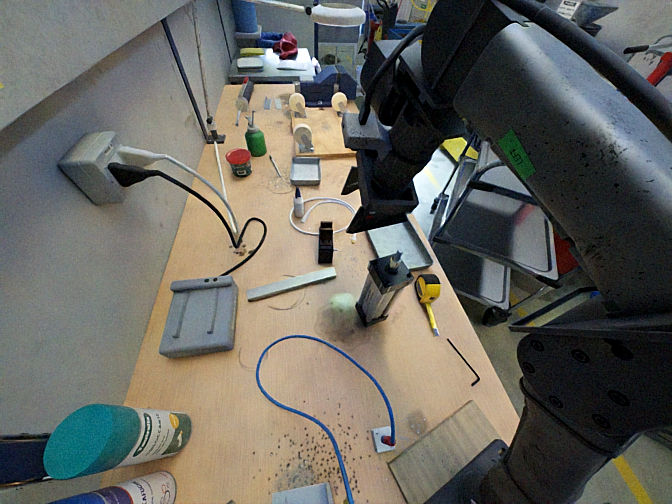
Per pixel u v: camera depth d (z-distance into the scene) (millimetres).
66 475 218
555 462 183
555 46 134
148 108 585
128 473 362
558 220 141
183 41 833
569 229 135
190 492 353
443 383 459
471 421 410
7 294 267
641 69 1624
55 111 343
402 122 235
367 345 498
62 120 354
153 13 556
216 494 353
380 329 520
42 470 280
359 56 4960
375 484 367
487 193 1345
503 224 1195
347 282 589
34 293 295
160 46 668
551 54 130
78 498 226
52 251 323
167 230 625
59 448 230
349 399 437
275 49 1723
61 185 344
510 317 1484
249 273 594
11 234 276
